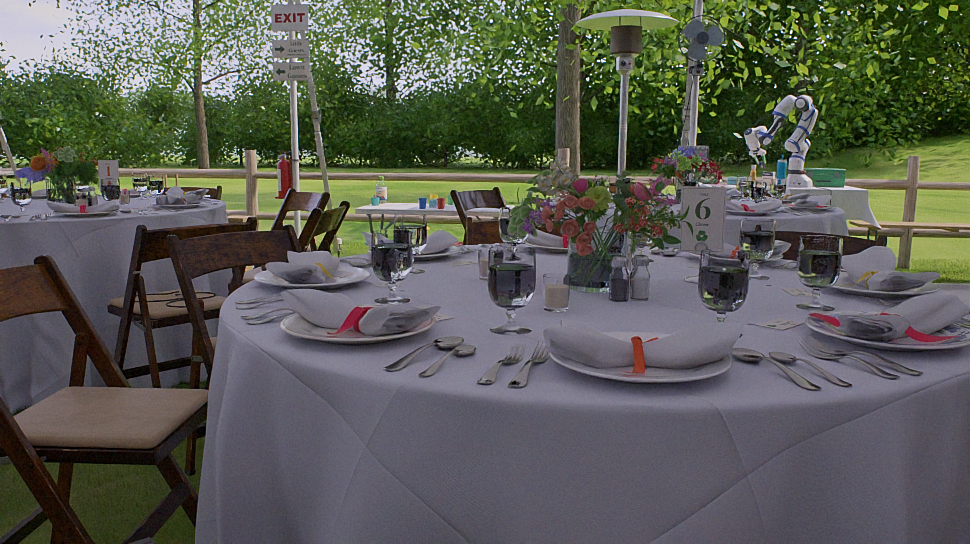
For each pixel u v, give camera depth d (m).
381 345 1.209
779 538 1.004
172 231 2.701
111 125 27.853
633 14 5.921
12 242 2.976
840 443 0.981
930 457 1.047
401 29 30.839
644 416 0.947
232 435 1.237
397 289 1.667
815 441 0.977
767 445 0.961
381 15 31.237
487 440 0.986
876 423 0.989
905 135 33.088
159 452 1.625
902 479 0.999
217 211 3.678
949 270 6.702
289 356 1.153
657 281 1.791
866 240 2.567
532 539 0.983
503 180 7.321
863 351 1.143
